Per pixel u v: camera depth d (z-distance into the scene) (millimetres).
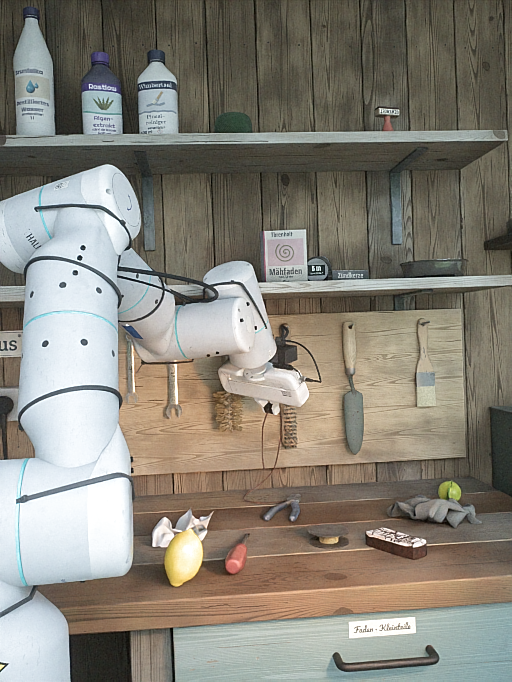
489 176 1581
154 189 1511
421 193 1566
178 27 1513
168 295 1070
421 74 1564
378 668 910
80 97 1495
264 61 1531
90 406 647
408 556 1030
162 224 1514
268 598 916
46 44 1495
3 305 1382
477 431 1583
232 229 1528
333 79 1546
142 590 942
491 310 1584
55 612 640
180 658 926
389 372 1541
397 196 1551
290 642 939
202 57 1519
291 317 1520
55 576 594
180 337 1132
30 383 657
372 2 1553
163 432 1496
